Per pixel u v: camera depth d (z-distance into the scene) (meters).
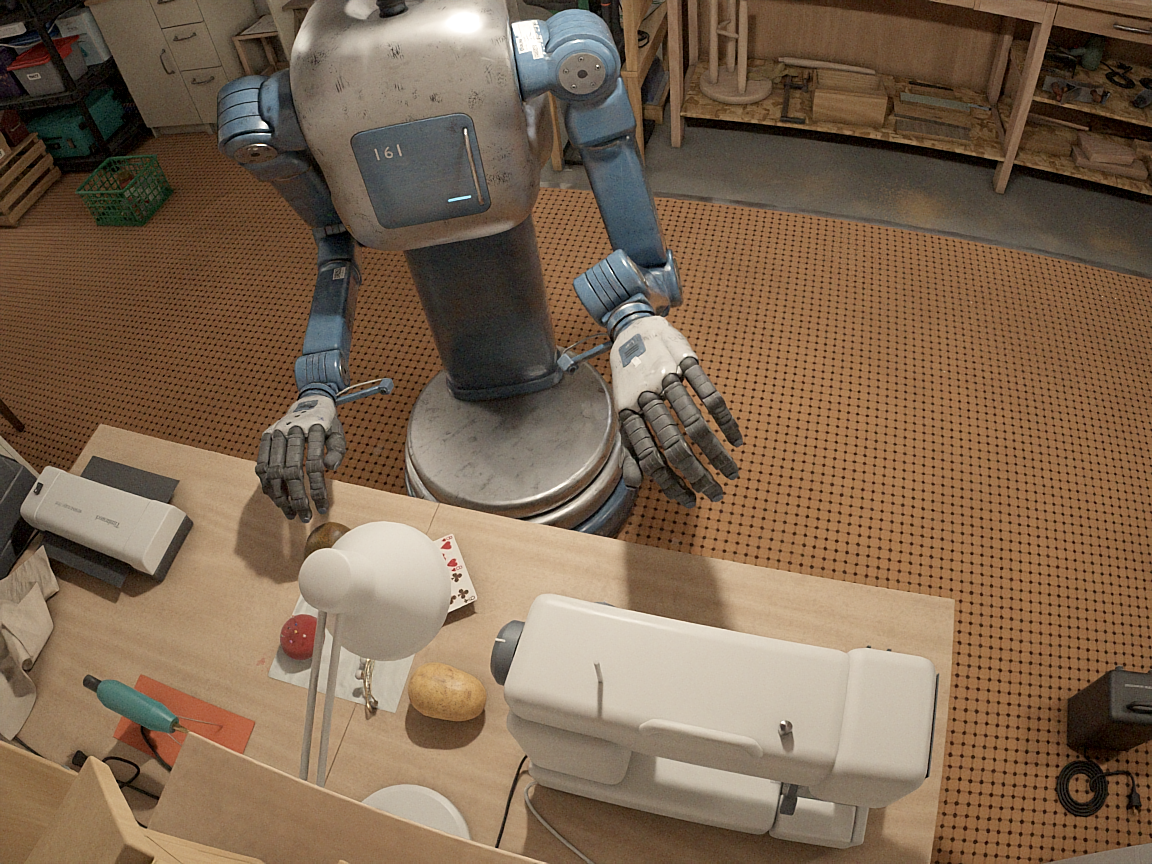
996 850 1.323
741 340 2.265
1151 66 2.392
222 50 3.105
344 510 1.162
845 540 1.830
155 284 2.792
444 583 0.684
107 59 3.251
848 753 0.591
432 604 0.666
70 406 2.432
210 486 1.219
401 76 0.945
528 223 1.481
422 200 1.106
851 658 0.646
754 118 2.732
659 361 0.829
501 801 0.876
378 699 0.971
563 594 1.041
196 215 3.057
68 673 1.021
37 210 3.397
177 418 2.327
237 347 2.495
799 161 2.810
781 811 0.717
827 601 0.990
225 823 0.237
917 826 0.791
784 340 2.248
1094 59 2.338
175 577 1.115
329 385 1.209
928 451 1.956
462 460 1.755
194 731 0.955
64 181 3.539
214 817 0.238
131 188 3.134
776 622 0.981
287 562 1.115
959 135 2.555
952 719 1.521
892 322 2.249
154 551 1.083
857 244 2.480
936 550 1.779
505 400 1.850
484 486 1.706
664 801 0.788
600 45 0.982
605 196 1.203
